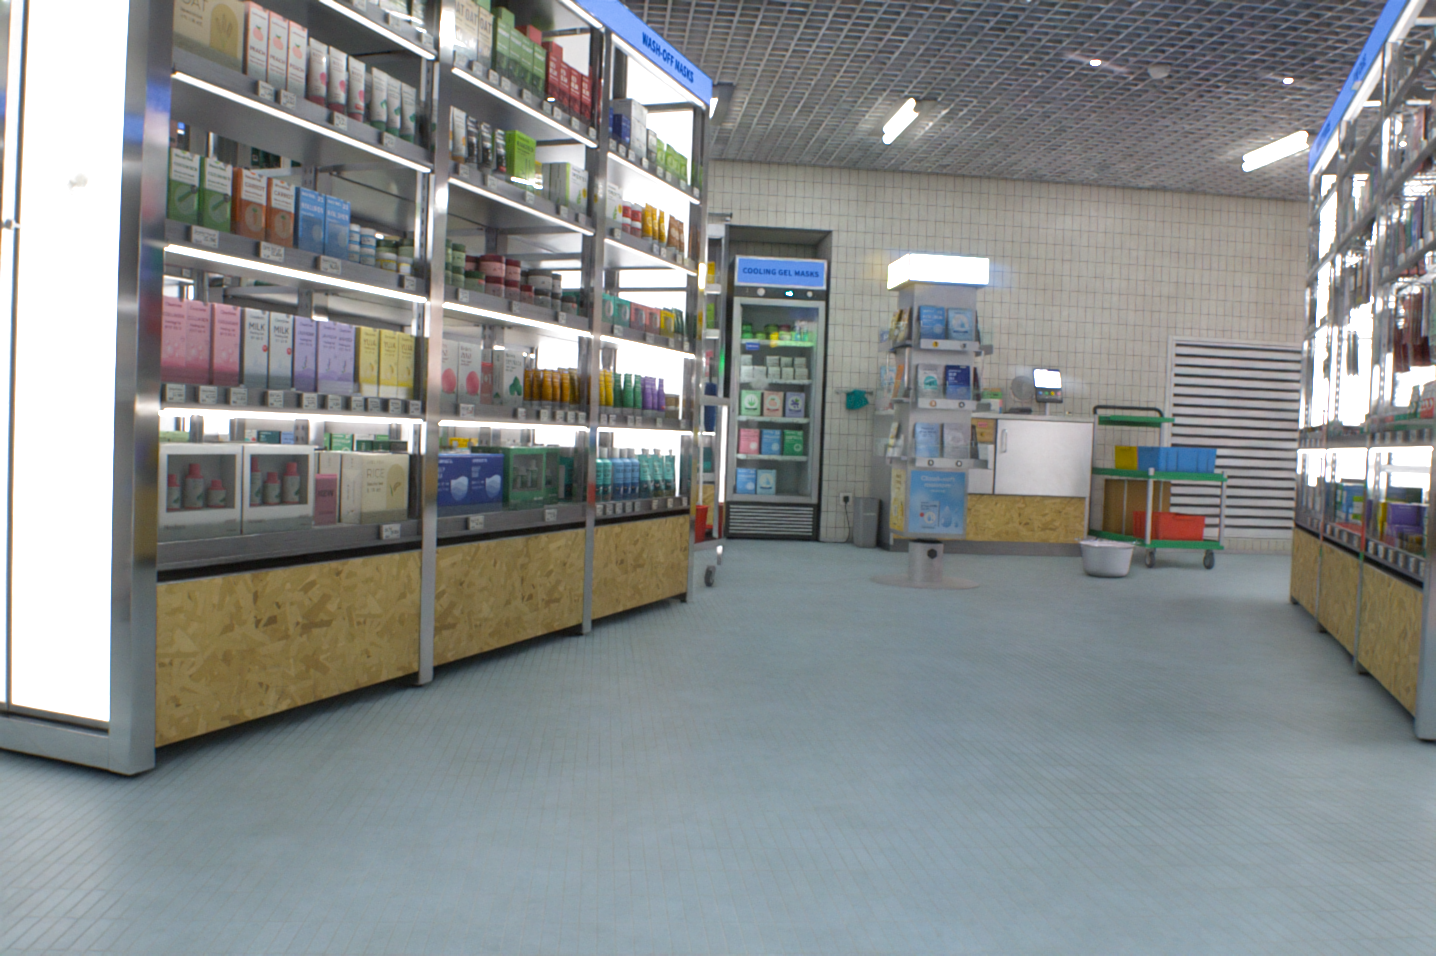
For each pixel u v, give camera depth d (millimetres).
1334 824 2147
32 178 2247
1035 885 1808
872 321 7859
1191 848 1998
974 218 7906
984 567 6628
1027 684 3371
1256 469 8192
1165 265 8061
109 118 2174
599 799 2164
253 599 2427
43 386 2244
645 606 4634
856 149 7313
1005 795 2280
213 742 2424
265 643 2466
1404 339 3550
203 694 2304
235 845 1839
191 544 2278
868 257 7840
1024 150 7202
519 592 3477
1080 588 5778
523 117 3612
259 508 2468
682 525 4674
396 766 2317
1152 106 6158
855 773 2400
